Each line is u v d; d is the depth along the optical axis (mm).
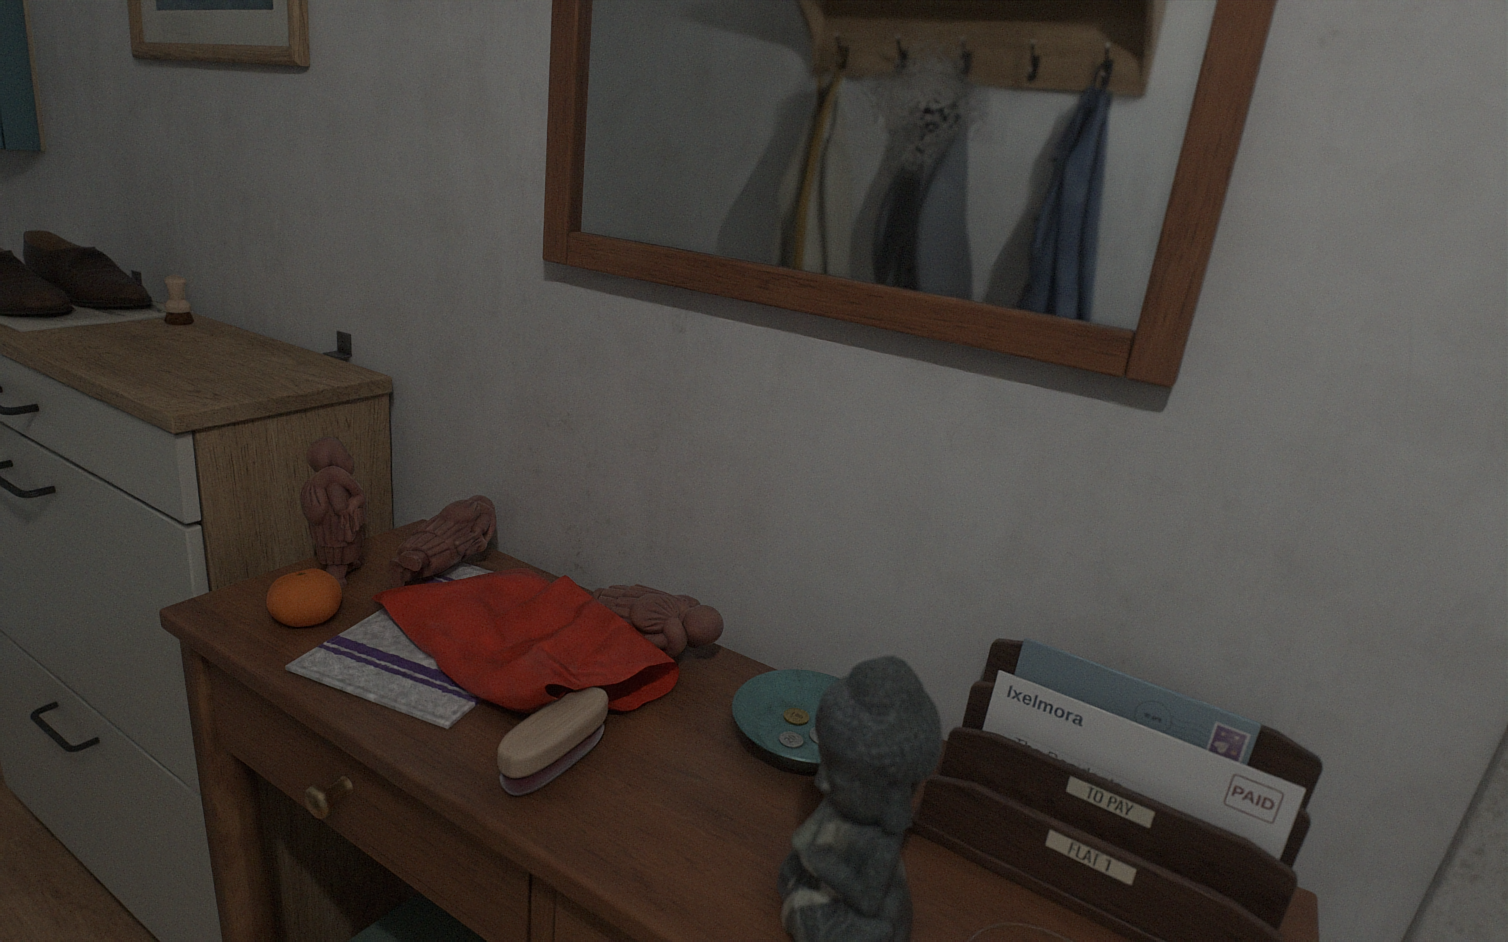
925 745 508
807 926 552
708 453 884
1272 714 660
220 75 1169
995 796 631
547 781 675
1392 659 609
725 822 663
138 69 1273
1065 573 721
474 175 964
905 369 753
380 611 887
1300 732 652
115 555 1031
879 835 529
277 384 999
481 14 906
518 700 718
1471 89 516
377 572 972
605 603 883
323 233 1128
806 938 552
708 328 849
